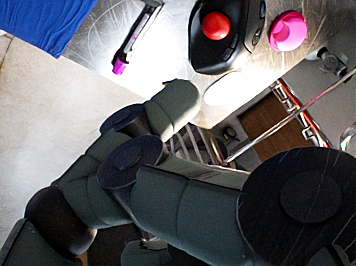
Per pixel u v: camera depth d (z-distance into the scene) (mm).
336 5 257
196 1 217
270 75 358
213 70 274
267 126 1737
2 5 144
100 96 1316
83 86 1209
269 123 1732
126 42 235
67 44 211
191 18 229
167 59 274
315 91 543
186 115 71
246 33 225
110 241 1726
